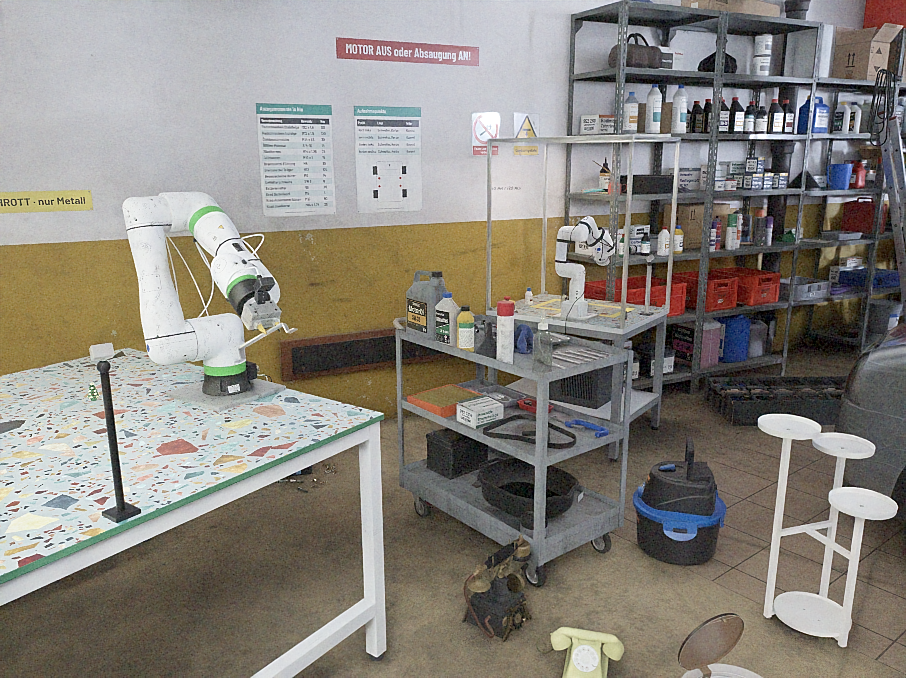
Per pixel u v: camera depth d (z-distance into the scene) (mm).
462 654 2470
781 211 5664
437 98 4375
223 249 2233
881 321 6189
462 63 4398
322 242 4241
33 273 3609
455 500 3103
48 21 3419
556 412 3224
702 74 4586
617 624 2623
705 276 4963
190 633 2589
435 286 3080
